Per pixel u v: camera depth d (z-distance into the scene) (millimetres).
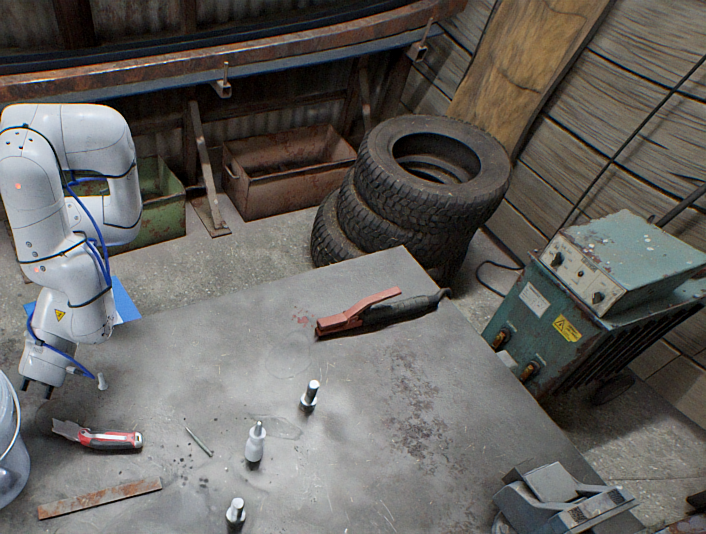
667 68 1805
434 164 2152
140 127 2280
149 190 2460
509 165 1924
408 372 1027
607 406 2029
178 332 1050
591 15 1898
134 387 977
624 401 2045
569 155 2037
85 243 736
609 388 1916
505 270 2391
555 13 1947
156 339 1038
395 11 2100
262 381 999
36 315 822
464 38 2306
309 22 2078
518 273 2381
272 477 897
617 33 1888
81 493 864
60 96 1781
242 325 1068
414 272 1171
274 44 1957
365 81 2430
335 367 1025
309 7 2316
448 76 2409
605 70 1913
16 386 964
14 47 2030
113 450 907
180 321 1065
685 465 1909
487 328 1955
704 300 1652
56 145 693
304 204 2508
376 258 1187
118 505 857
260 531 846
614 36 1893
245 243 2391
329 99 2513
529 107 2093
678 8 1792
